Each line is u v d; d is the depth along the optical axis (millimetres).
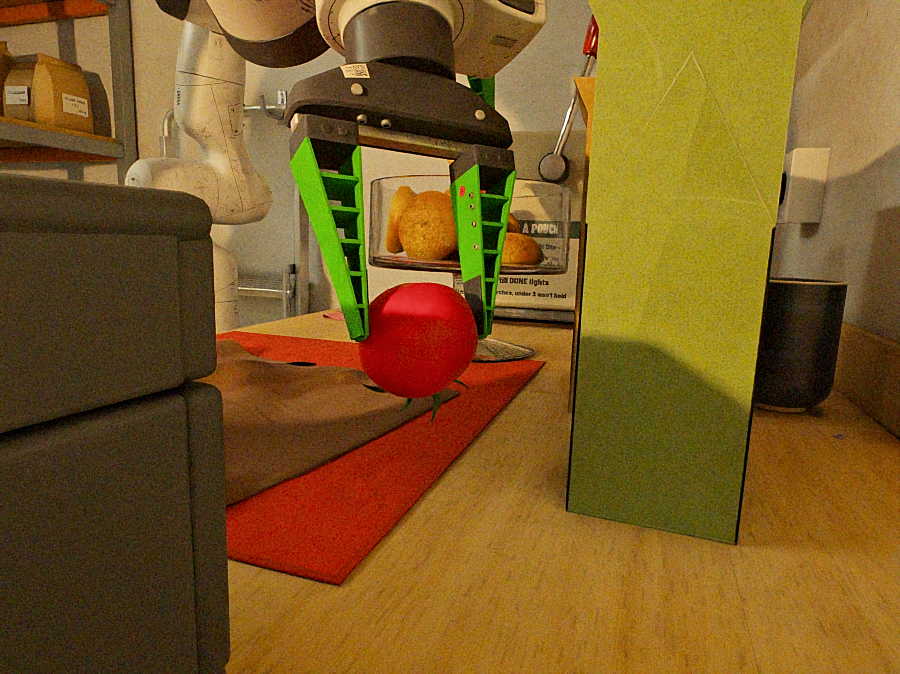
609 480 271
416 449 352
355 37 307
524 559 238
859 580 231
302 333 753
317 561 228
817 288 431
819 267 677
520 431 396
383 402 440
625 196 251
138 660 122
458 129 319
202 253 130
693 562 240
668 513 263
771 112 227
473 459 344
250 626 192
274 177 1501
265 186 1109
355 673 173
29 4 1632
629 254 254
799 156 686
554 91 1250
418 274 1411
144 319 117
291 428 373
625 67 244
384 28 299
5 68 1539
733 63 230
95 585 111
